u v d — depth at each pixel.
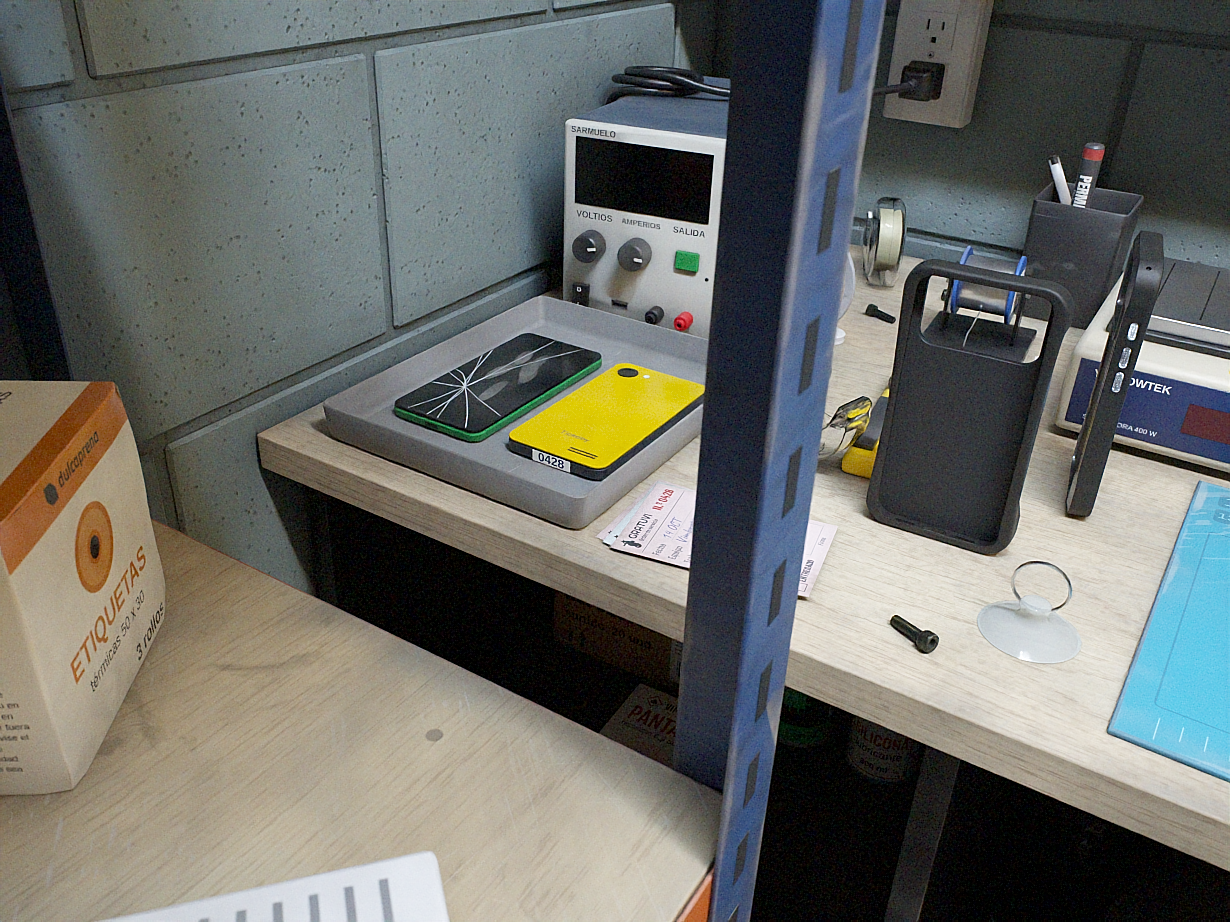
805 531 0.319
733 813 0.343
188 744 0.394
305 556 0.762
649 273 0.810
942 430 0.581
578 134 0.784
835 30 0.228
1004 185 0.972
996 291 0.806
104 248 0.559
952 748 0.487
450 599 0.900
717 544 0.340
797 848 0.830
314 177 0.667
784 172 0.277
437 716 0.411
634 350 0.810
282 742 0.396
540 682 0.986
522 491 0.601
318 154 0.664
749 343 0.304
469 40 0.752
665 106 0.840
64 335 0.554
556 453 0.644
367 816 0.368
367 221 0.718
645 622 0.561
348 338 0.735
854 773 0.901
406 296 0.773
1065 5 0.888
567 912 0.337
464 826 0.365
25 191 0.471
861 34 0.241
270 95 0.620
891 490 0.612
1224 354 0.675
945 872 0.662
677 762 0.393
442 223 0.784
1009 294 0.797
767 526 0.287
